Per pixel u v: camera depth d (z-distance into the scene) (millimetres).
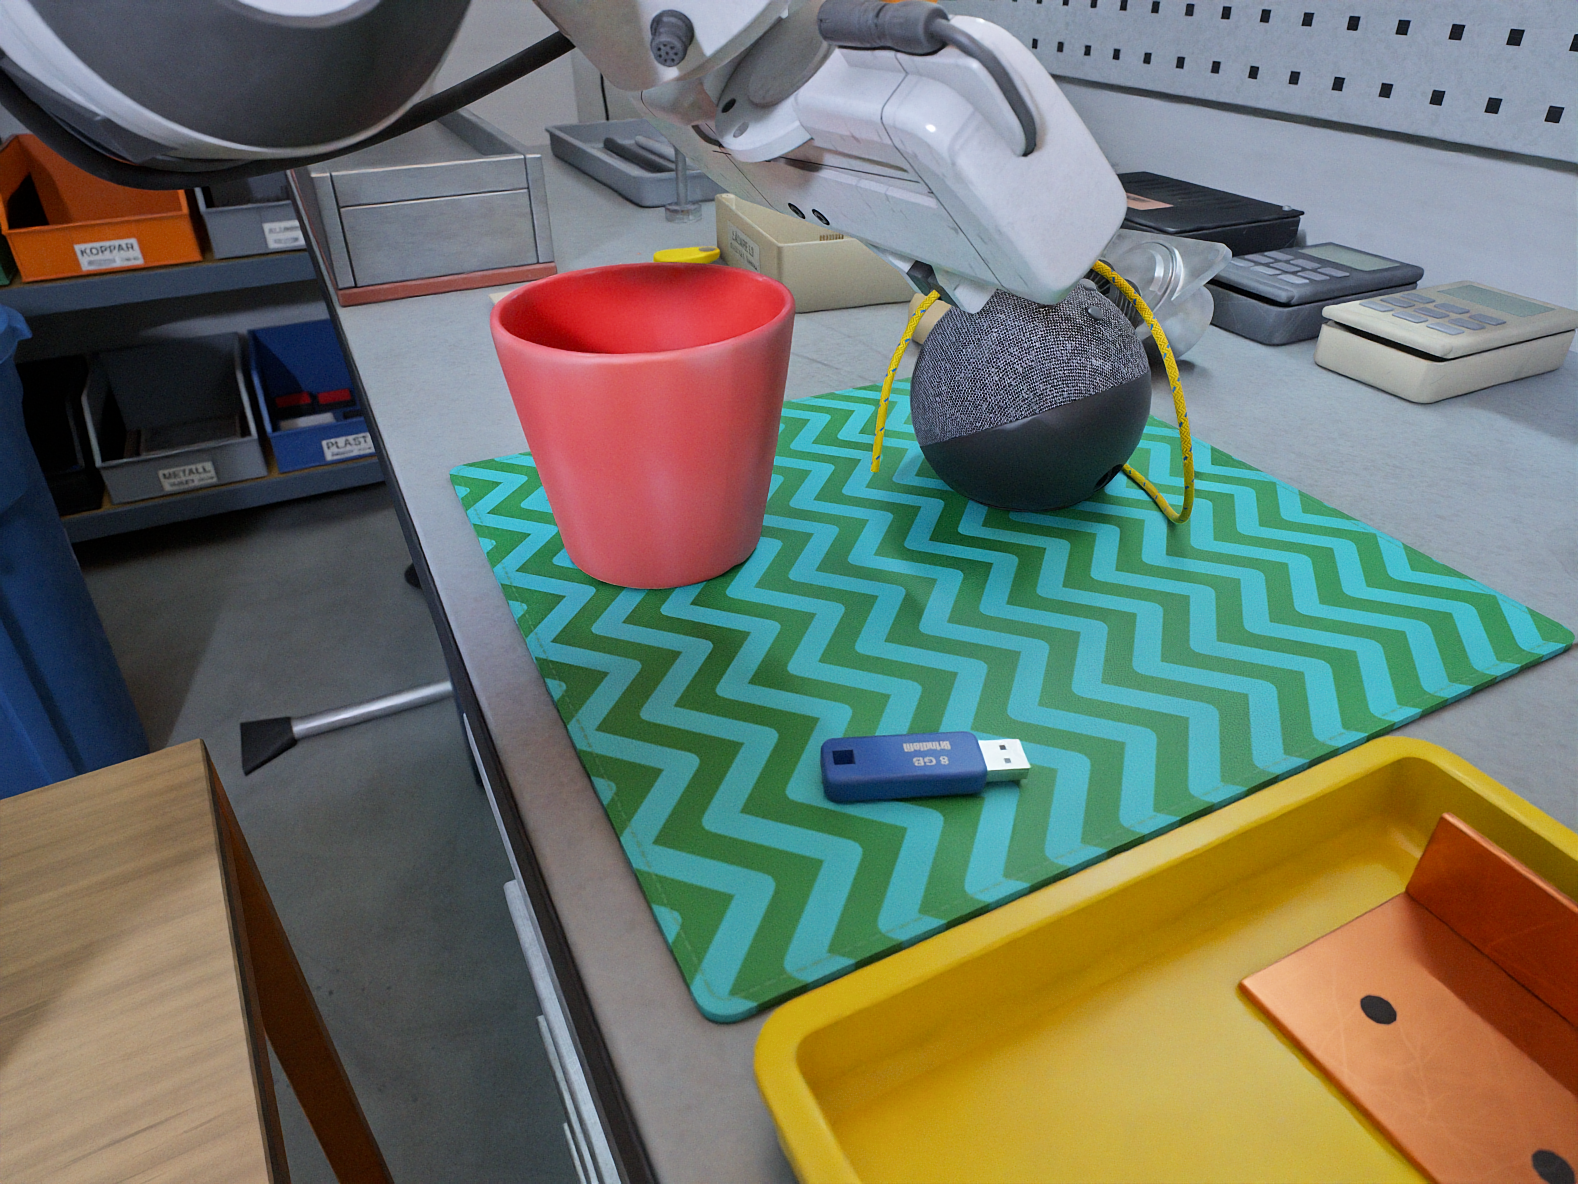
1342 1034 218
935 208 284
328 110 206
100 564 2117
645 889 256
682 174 856
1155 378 562
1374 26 668
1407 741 263
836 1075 208
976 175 254
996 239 272
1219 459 466
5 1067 394
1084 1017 225
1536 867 239
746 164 372
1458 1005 223
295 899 1376
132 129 226
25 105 257
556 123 2441
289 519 2280
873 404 521
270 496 2127
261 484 2106
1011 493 405
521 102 2384
